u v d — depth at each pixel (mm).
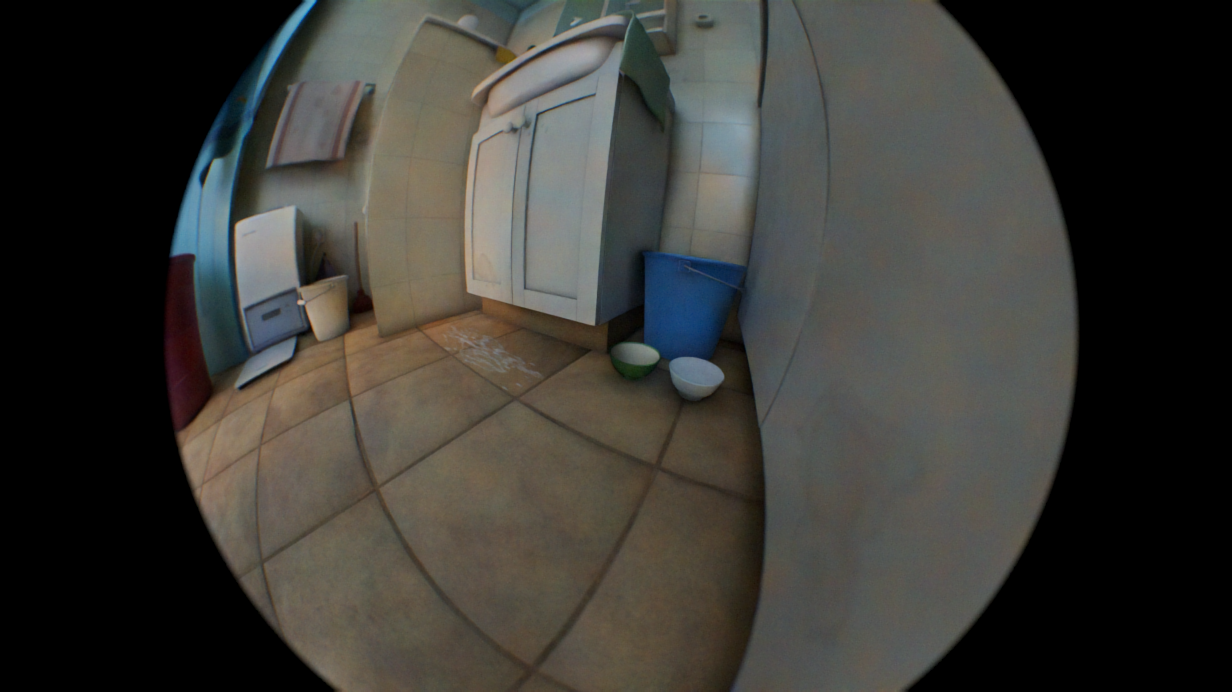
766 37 151
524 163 428
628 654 58
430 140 400
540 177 429
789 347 175
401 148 333
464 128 476
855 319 80
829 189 109
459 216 611
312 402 166
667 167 635
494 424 288
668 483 233
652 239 662
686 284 459
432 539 115
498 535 147
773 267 291
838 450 67
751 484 224
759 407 216
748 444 293
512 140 423
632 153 414
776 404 170
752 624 68
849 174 77
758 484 223
